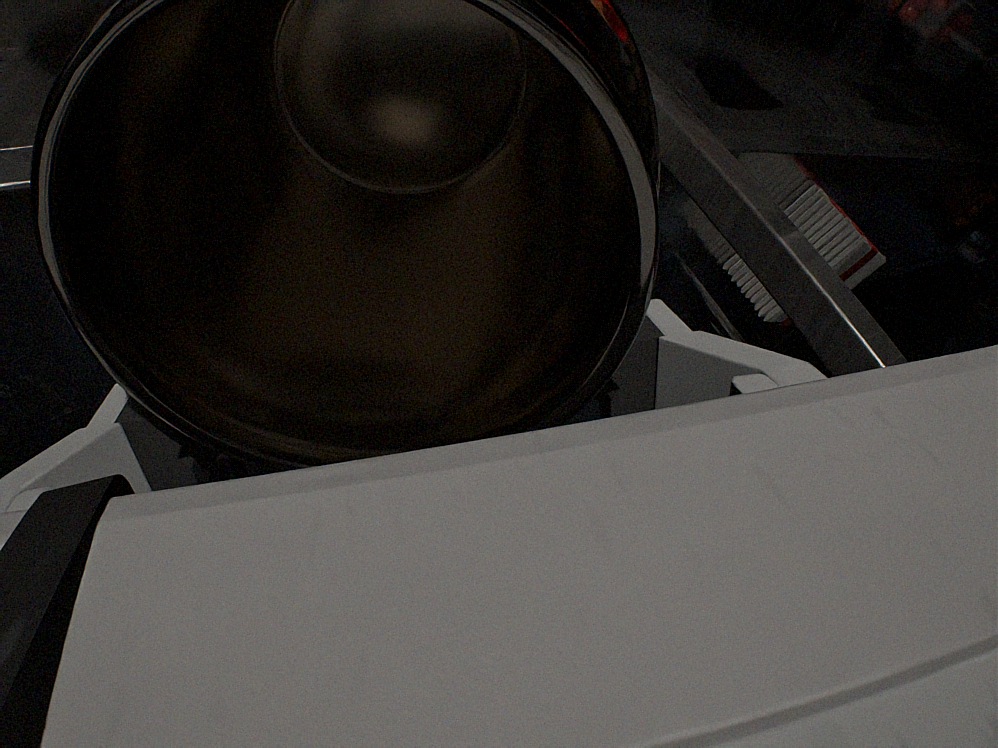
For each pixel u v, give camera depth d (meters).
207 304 0.119
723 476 0.059
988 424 0.060
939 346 4.412
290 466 0.099
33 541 0.055
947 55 0.817
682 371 0.101
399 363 0.135
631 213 0.072
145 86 0.104
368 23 0.137
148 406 0.088
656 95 0.406
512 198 0.154
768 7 0.570
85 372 0.375
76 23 0.311
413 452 0.068
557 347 0.114
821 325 0.342
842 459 0.059
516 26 0.057
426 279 0.154
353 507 0.060
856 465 0.058
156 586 0.052
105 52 0.056
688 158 0.393
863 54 0.717
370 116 0.152
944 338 4.232
